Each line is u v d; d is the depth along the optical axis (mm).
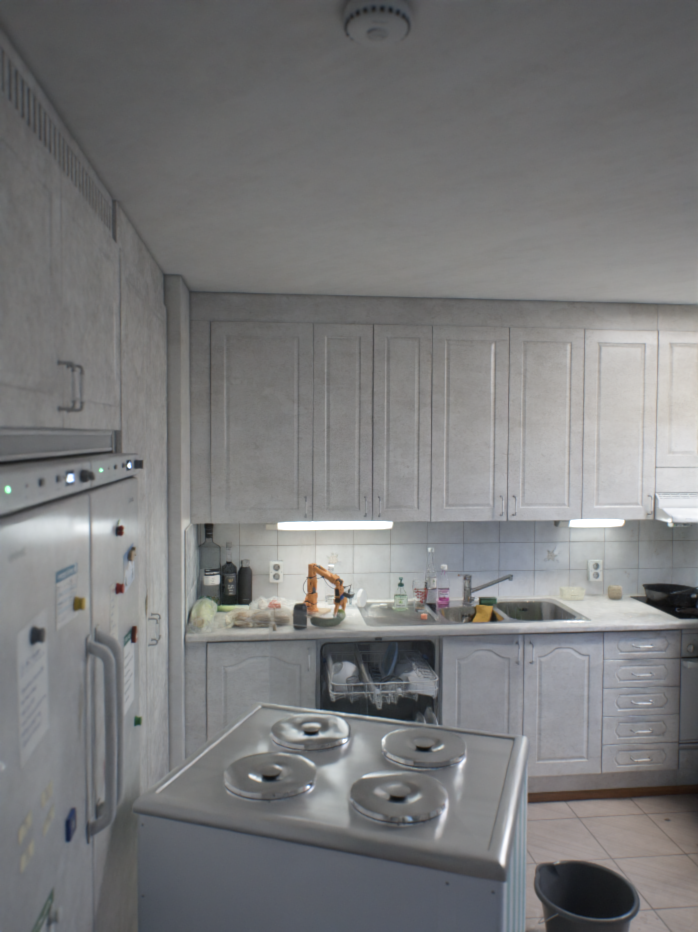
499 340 3718
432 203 2190
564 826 3388
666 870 3048
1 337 1194
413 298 3673
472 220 2361
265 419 3602
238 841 1727
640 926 2699
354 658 3711
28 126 1392
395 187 2051
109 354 2018
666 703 3606
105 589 1716
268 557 3959
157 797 1810
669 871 3041
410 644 4026
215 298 3565
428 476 3704
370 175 1957
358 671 3396
